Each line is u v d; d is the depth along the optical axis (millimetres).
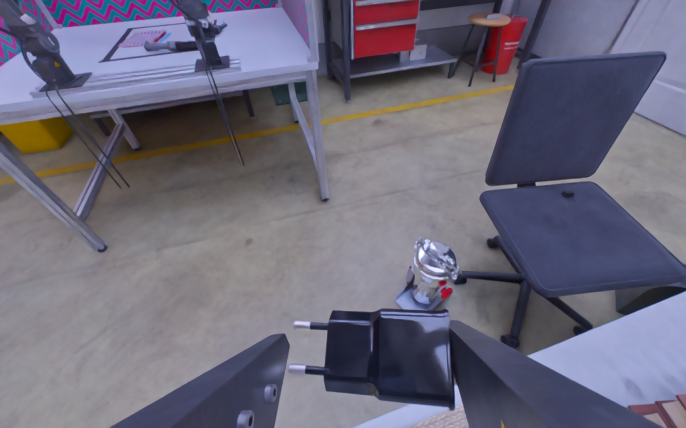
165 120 2465
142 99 1090
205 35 1036
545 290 818
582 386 62
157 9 1688
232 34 1458
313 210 1684
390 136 2209
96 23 1653
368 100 2631
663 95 2165
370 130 2275
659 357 421
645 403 383
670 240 1475
